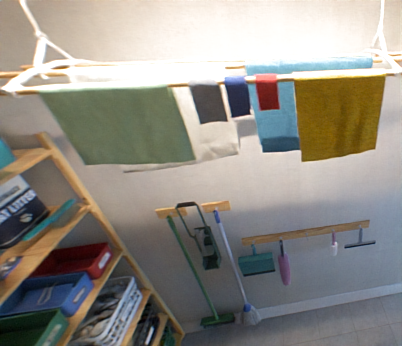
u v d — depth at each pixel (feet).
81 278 3.939
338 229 5.758
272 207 5.105
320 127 2.473
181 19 3.131
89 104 2.011
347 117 2.464
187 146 2.486
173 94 2.184
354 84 2.300
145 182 4.281
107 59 3.223
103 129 2.133
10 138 3.530
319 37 3.523
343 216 5.632
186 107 2.479
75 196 4.193
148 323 5.890
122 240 4.882
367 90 2.358
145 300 5.395
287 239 5.633
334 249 5.777
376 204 5.611
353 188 5.218
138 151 2.283
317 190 5.071
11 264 3.059
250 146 4.261
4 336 3.482
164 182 4.346
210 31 3.254
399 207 5.807
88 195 4.129
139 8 3.000
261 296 6.794
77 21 2.965
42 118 3.463
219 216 4.985
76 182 3.922
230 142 2.775
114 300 4.973
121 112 2.080
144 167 2.746
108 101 2.021
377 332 6.967
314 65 2.478
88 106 2.017
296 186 4.917
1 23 2.858
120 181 4.188
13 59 3.054
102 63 2.502
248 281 6.322
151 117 2.143
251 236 5.457
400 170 5.178
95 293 4.086
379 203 5.611
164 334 6.851
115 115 2.085
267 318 7.331
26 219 3.574
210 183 4.524
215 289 6.260
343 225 5.714
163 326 5.999
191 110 2.508
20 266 3.146
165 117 2.173
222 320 6.554
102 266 4.380
